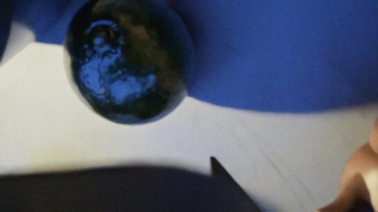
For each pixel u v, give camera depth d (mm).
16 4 194
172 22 214
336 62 237
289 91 246
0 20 171
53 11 246
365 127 239
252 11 243
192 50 224
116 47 200
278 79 246
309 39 238
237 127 256
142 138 272
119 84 204
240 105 254
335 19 233
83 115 279
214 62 253
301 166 251
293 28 239
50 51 276
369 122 238
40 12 226
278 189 257
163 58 207
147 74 204
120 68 201
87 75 205
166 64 208
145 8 209
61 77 278
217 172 166
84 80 207
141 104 211
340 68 237
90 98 212
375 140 207
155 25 207
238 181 262
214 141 261
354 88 237
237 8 244
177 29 215
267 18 241
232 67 251
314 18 235
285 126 250
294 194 255
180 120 264
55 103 282
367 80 234
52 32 274
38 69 281
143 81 205
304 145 249
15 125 293
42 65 280
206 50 253
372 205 203
